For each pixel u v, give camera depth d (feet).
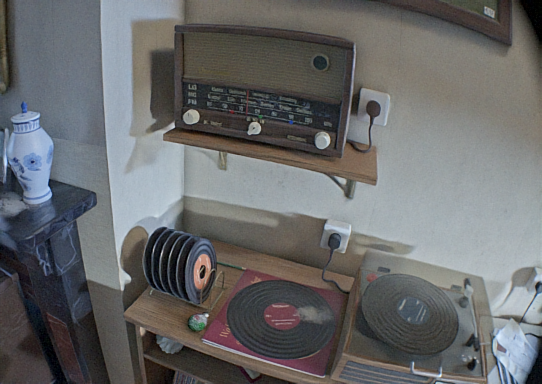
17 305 3.802
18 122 2.434
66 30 2.422
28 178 2.604
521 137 1.964
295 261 3.741
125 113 2.796
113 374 4.265
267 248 3.851
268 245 3.830
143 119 3.042
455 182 2.532
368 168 2.389
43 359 4.359
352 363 2.128
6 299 3.630
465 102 2.221
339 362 2.189
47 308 3.625
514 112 1.936
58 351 4.038
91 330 3.782
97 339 3.928
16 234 2.345
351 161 2.498
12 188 2.980
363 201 3.106
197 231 4.224
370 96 2.593
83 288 3.513
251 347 2.641
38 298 3.634
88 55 2.423
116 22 2.401
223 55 2.577
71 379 4.297
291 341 2.666
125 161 2.953
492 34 1.760
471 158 2.363
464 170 2.442
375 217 3.098
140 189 3.259
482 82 2.048
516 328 2.258
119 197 2.993
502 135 2.093
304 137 2.503
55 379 4.658
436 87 2.333
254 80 2.547
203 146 2.845
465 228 2.604
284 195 3.506
